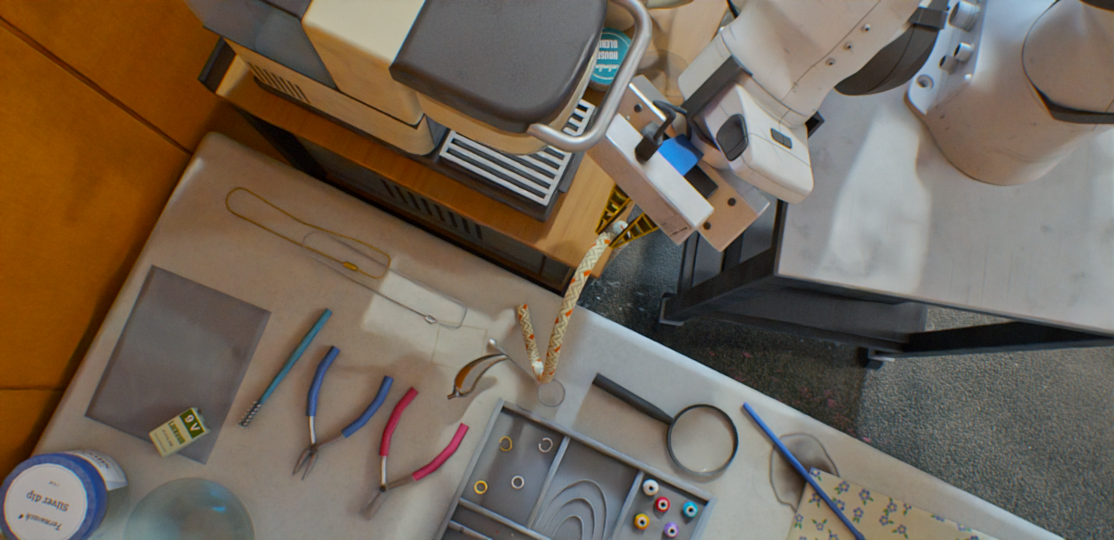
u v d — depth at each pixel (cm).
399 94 62.5
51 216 74.5
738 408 89.8
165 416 87.7
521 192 80.7
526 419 88.5
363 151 85.3
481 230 104.7
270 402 88.4
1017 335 112.6
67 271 80.9
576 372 89.7
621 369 89.9
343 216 90.5
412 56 56.6
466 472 87.1
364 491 87.8
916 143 90.9
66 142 71.8
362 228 90.5
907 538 89.0
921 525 89.1
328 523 87.3
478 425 88.8
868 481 89.5
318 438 88.2
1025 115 79.4
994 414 165.2
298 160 107.5
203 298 89.0
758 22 64.3
